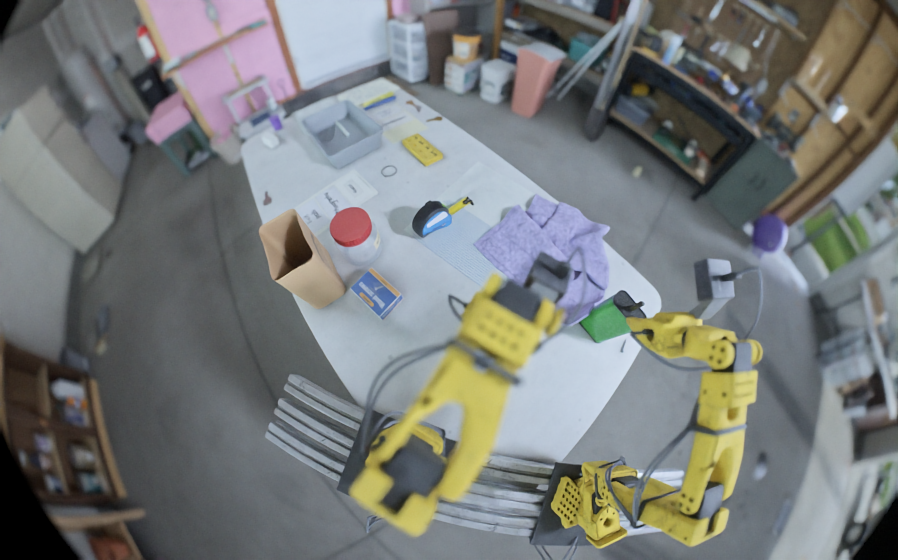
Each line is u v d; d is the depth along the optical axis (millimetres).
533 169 1741
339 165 602
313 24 1517
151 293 959
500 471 286
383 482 106
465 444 128
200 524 363
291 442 273
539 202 592
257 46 1324
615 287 495
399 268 485
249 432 741
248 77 1438
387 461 128
